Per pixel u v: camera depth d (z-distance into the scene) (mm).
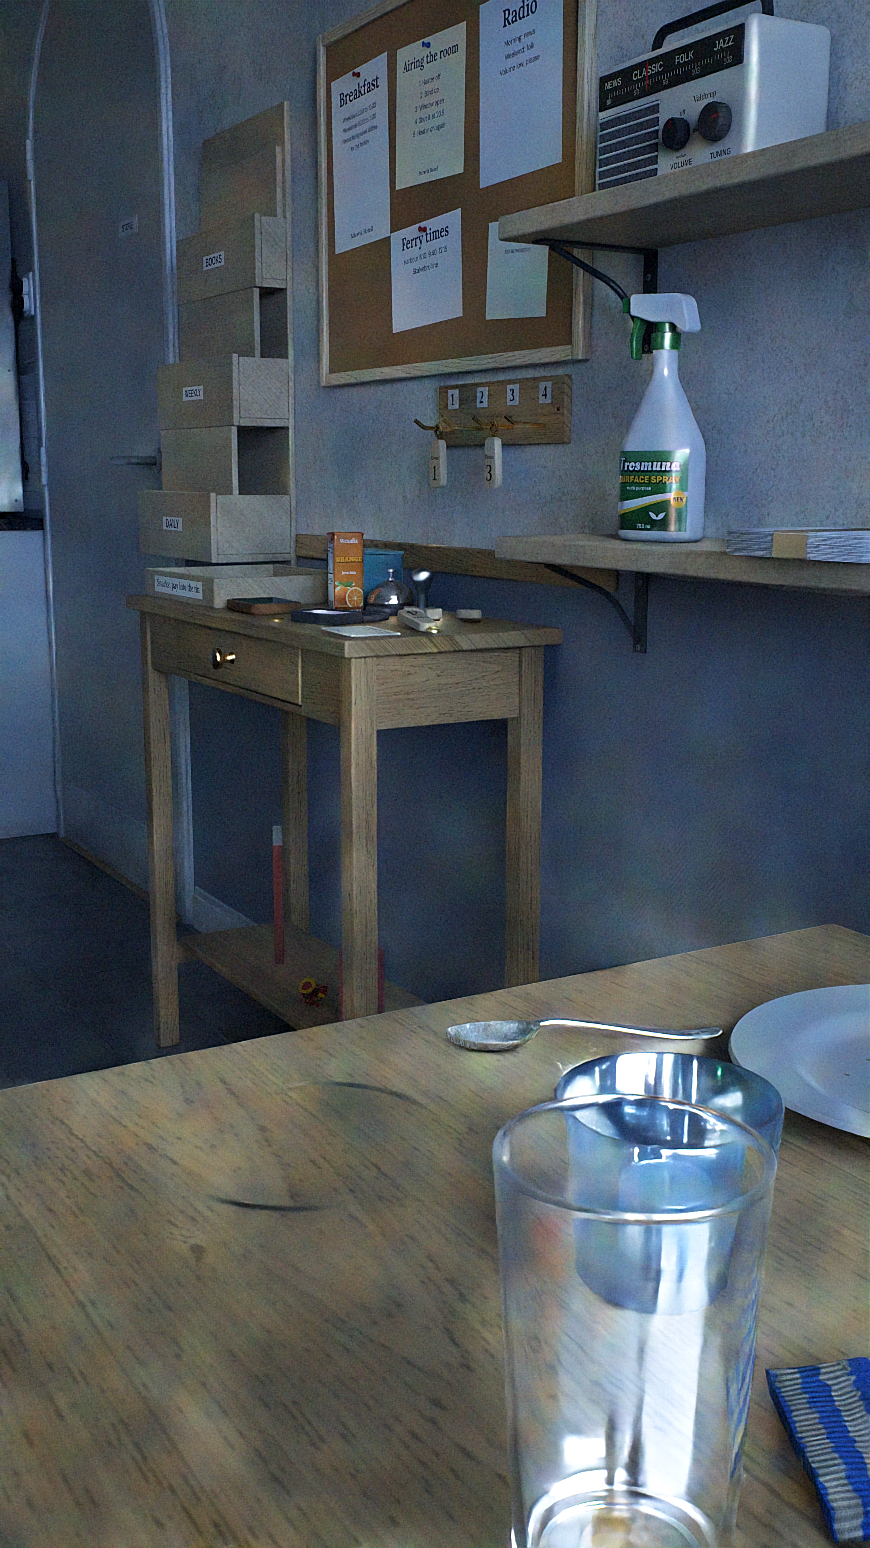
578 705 2065
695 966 827
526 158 2026
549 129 1976
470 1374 452
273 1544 380
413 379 2362
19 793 4225
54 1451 416
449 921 2426
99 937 3326
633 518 1690
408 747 2489
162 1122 626
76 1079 670
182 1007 2893
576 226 1666
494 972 2322
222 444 2728
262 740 3001
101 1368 454
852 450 1595
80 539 3842
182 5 2998
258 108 2746
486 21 2076
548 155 1983
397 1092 657
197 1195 563
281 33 2639
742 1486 402
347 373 2506
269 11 2671
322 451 2656
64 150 3662
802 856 1718
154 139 3159
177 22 3027
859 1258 520
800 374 1649
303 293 2661
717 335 1757
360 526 2560
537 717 2062
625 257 1888
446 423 2148
